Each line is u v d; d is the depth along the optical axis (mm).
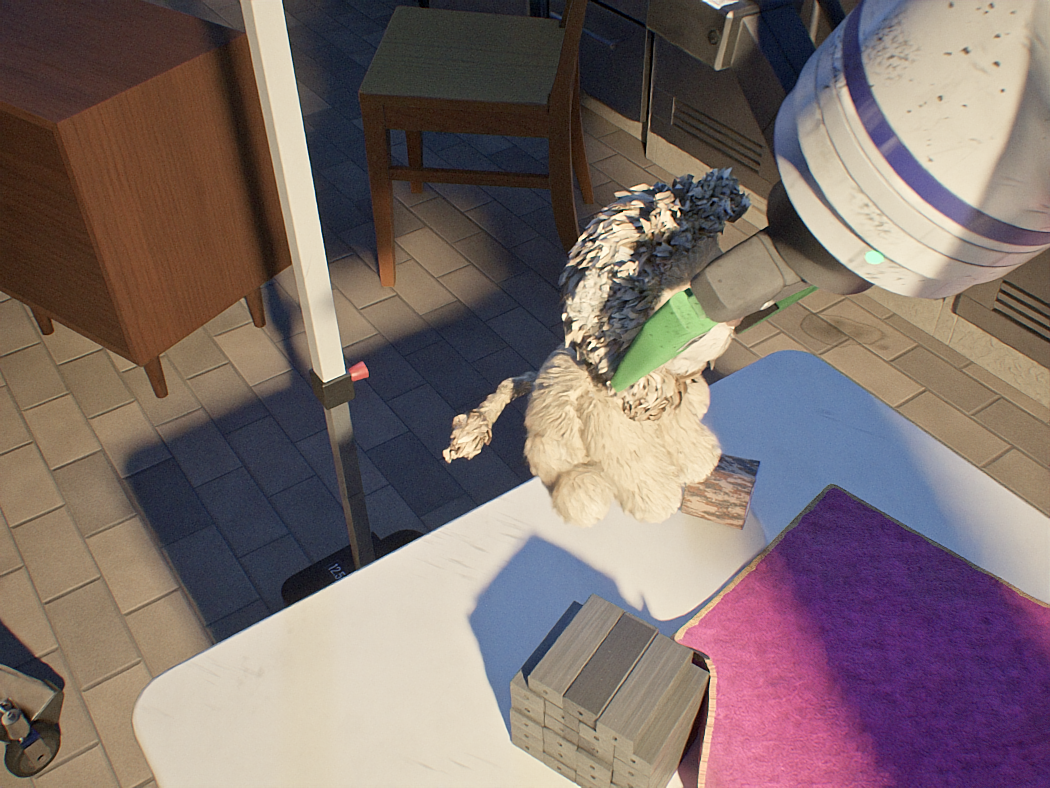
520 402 2048
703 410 598
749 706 713
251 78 1867
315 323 1195
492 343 2187
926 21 283
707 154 2513
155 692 732
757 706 713
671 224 450
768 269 385
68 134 1602
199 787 679
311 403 2054
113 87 1668
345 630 769
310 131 2895
